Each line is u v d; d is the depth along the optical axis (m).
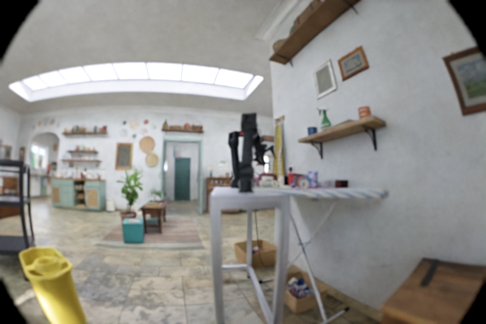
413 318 0.204
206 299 1.130
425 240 0.538
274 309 0.679
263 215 4.796
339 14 0.951
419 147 0.621
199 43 2.383
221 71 3.798
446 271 0.296
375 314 0.672
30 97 2.279
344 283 1.007
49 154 5.132
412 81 0.601
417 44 0.489
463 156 0.371
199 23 1.931
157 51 2.424
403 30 0.537
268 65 3.060
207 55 2.727
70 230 1.994
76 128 3.777
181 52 2.563
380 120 0.787
